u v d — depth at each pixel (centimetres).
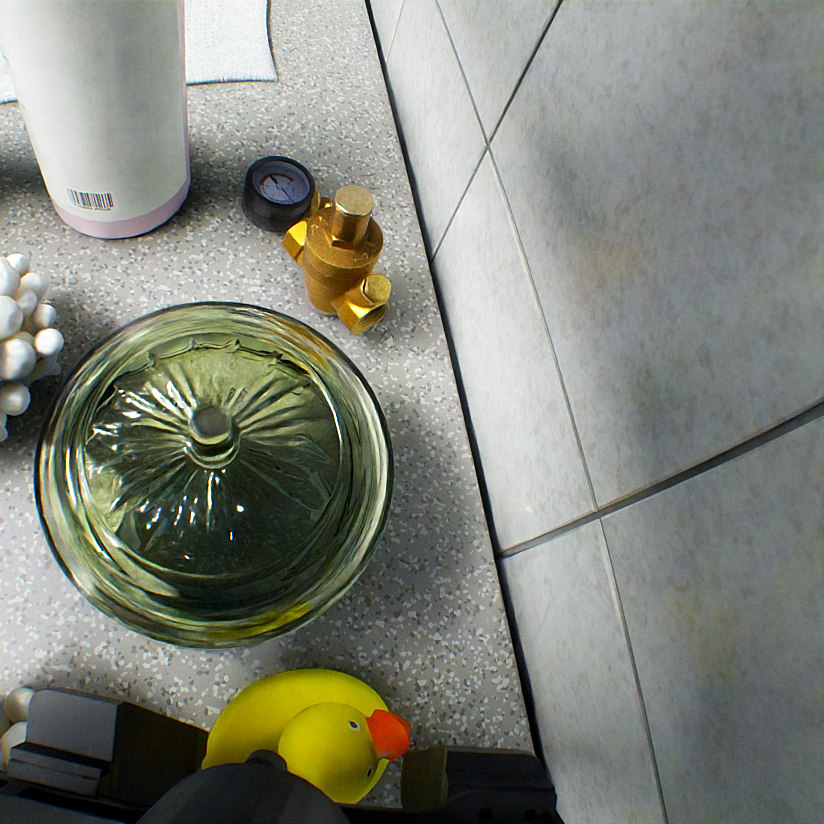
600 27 21.1
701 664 19.0
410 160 43.9
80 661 25.5
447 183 37.5
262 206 34.4
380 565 31.0
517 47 27.3
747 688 17.0
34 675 24.7
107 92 24.1
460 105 34.4
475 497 33.7
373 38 46.7
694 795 19.1
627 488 22.9
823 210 13.5
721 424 17.9
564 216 25.4
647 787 21.8
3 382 28.4
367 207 28.0
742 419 17.1
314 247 29.7
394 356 35.7
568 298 25.8
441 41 36.1
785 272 15.0
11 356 23.4
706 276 18.0
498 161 30.7
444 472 33.8
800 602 15.1
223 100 40.1
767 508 16.3
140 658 26.3
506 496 33.3
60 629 25.8
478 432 36.3
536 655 30.9
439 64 36.8
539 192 27.1
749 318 16.5
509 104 29.3
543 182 26.7
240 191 37.4
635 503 22.5
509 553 33.9
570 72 23.5
